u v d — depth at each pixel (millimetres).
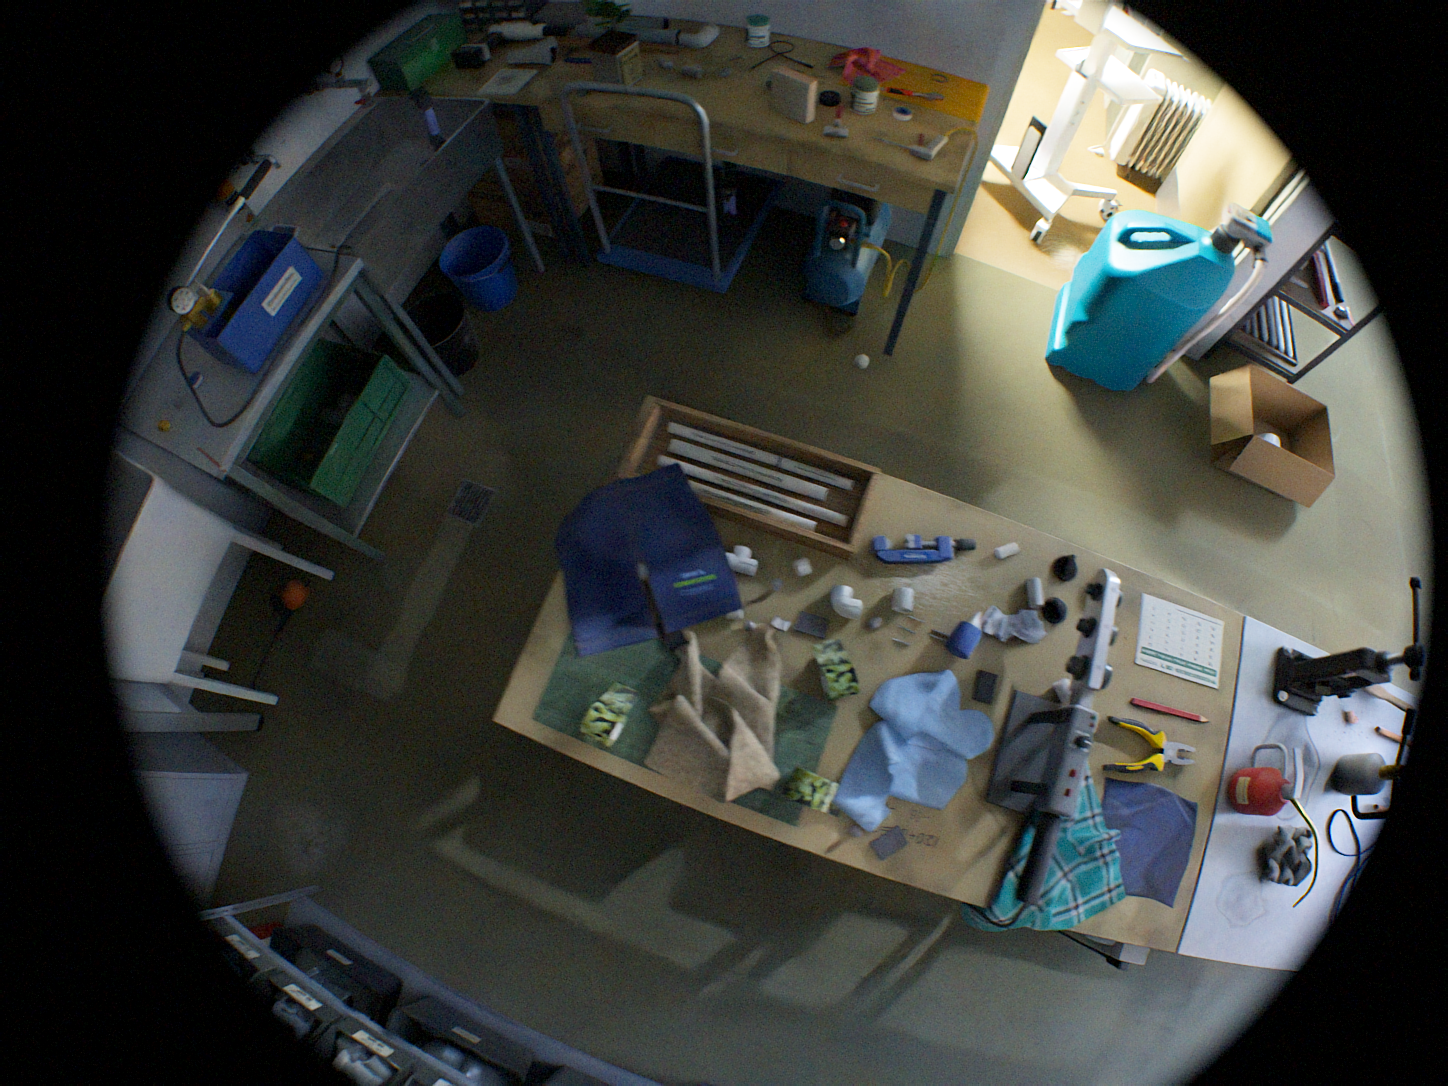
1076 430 2094
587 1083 1291
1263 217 1572
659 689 955
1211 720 953
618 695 947
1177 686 971
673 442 1053
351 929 1441
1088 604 923
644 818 1677
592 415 2065
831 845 891
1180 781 921
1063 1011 1506
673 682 951
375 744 1709
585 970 1537
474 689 1774
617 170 2451
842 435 2058
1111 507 2004
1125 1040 1465
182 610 1243
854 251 1859
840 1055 1476
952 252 2327
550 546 1918
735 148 1527
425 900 1574
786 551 1032
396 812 1650
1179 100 2093
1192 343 1764
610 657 968
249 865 1557
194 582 1266
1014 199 2468
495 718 936
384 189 1611
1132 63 2392
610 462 2011
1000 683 971
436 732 1730
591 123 1568
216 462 1118
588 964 1543
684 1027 1495
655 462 1068
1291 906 842
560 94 1505
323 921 1425
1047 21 3152
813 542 1002
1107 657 986
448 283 2254
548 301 2220
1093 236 2420
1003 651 987
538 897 1597
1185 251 1590
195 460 1126
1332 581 1943
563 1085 1231
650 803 1691
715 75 1531
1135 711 958
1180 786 918
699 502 1003
